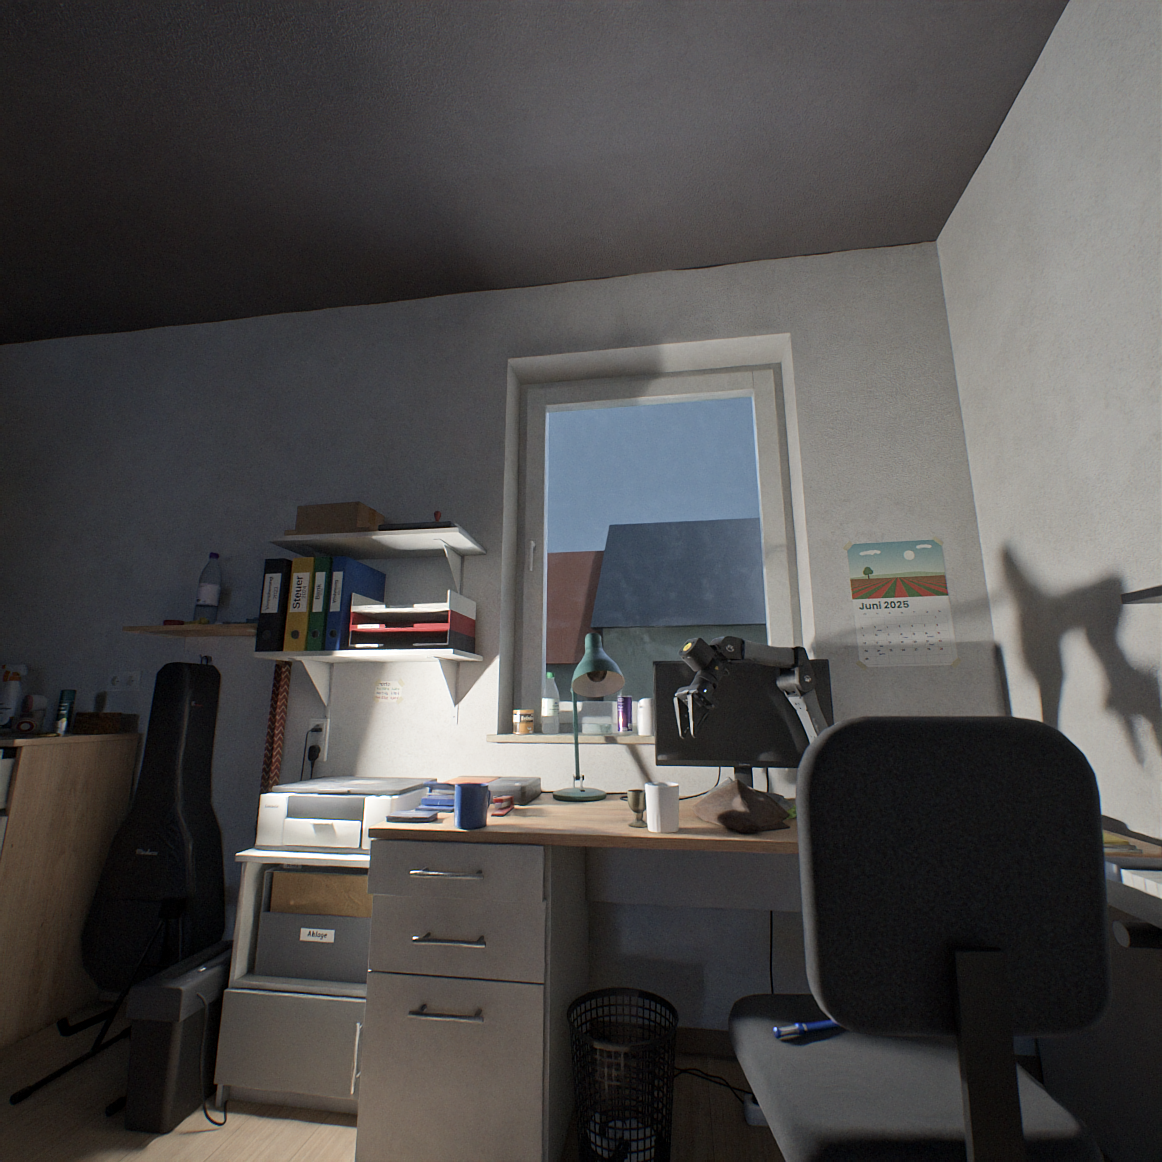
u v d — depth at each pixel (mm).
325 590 1985
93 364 2745
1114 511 1372
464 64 1611
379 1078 1315
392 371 2479
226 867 2148
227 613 2364
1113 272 1351
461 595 2036
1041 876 760
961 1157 769
